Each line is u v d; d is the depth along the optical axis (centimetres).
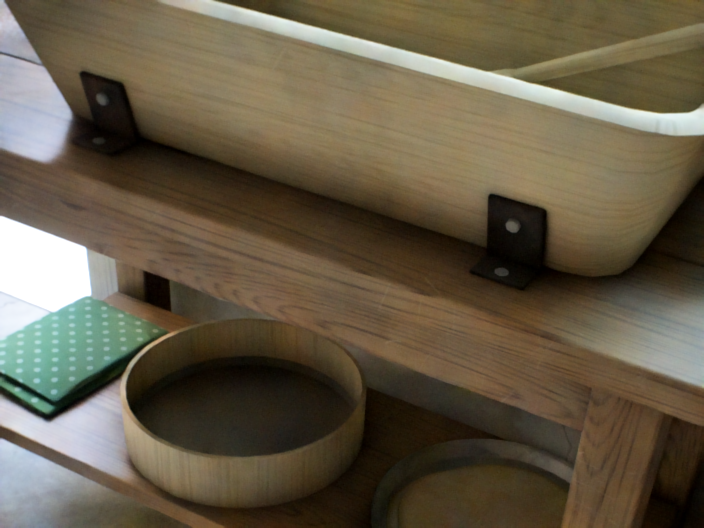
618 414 68.4
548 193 65.5
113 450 111.6
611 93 91.0
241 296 80.9
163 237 81.6
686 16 87.1
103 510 126.6
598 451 70.7
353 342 78.0
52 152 78.7
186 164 79.2
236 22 67.4
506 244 69.8
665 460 111.4
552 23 91.7
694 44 76.9
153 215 74.6
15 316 158.6
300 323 79.5
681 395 62.0
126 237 83.5
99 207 76.8
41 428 113.4
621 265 69.3
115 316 129.4
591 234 66.4
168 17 70.0
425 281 68.2
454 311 66.6
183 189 75.7
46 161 77.4
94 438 112.9
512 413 128.8
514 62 93.8
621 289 69.7
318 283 70.7
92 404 117.6
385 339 76.4
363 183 73.0
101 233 84.6
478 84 61.9
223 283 81.1
